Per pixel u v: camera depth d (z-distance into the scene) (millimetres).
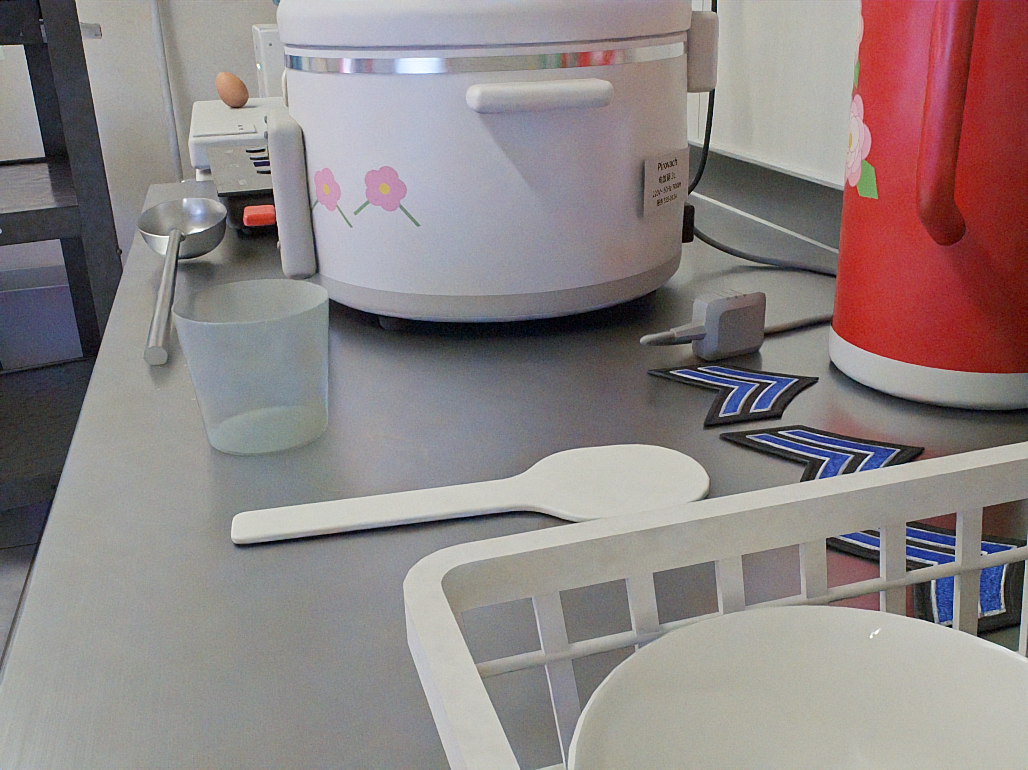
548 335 620
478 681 181
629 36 575
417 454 467
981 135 446
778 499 241
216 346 620
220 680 318
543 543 225
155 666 325
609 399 522
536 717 297
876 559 369
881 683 237
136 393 551
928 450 455
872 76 480
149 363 591
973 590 266
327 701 307
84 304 2395
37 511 2121
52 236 1704
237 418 514
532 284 601
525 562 223
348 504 414
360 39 563
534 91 537
